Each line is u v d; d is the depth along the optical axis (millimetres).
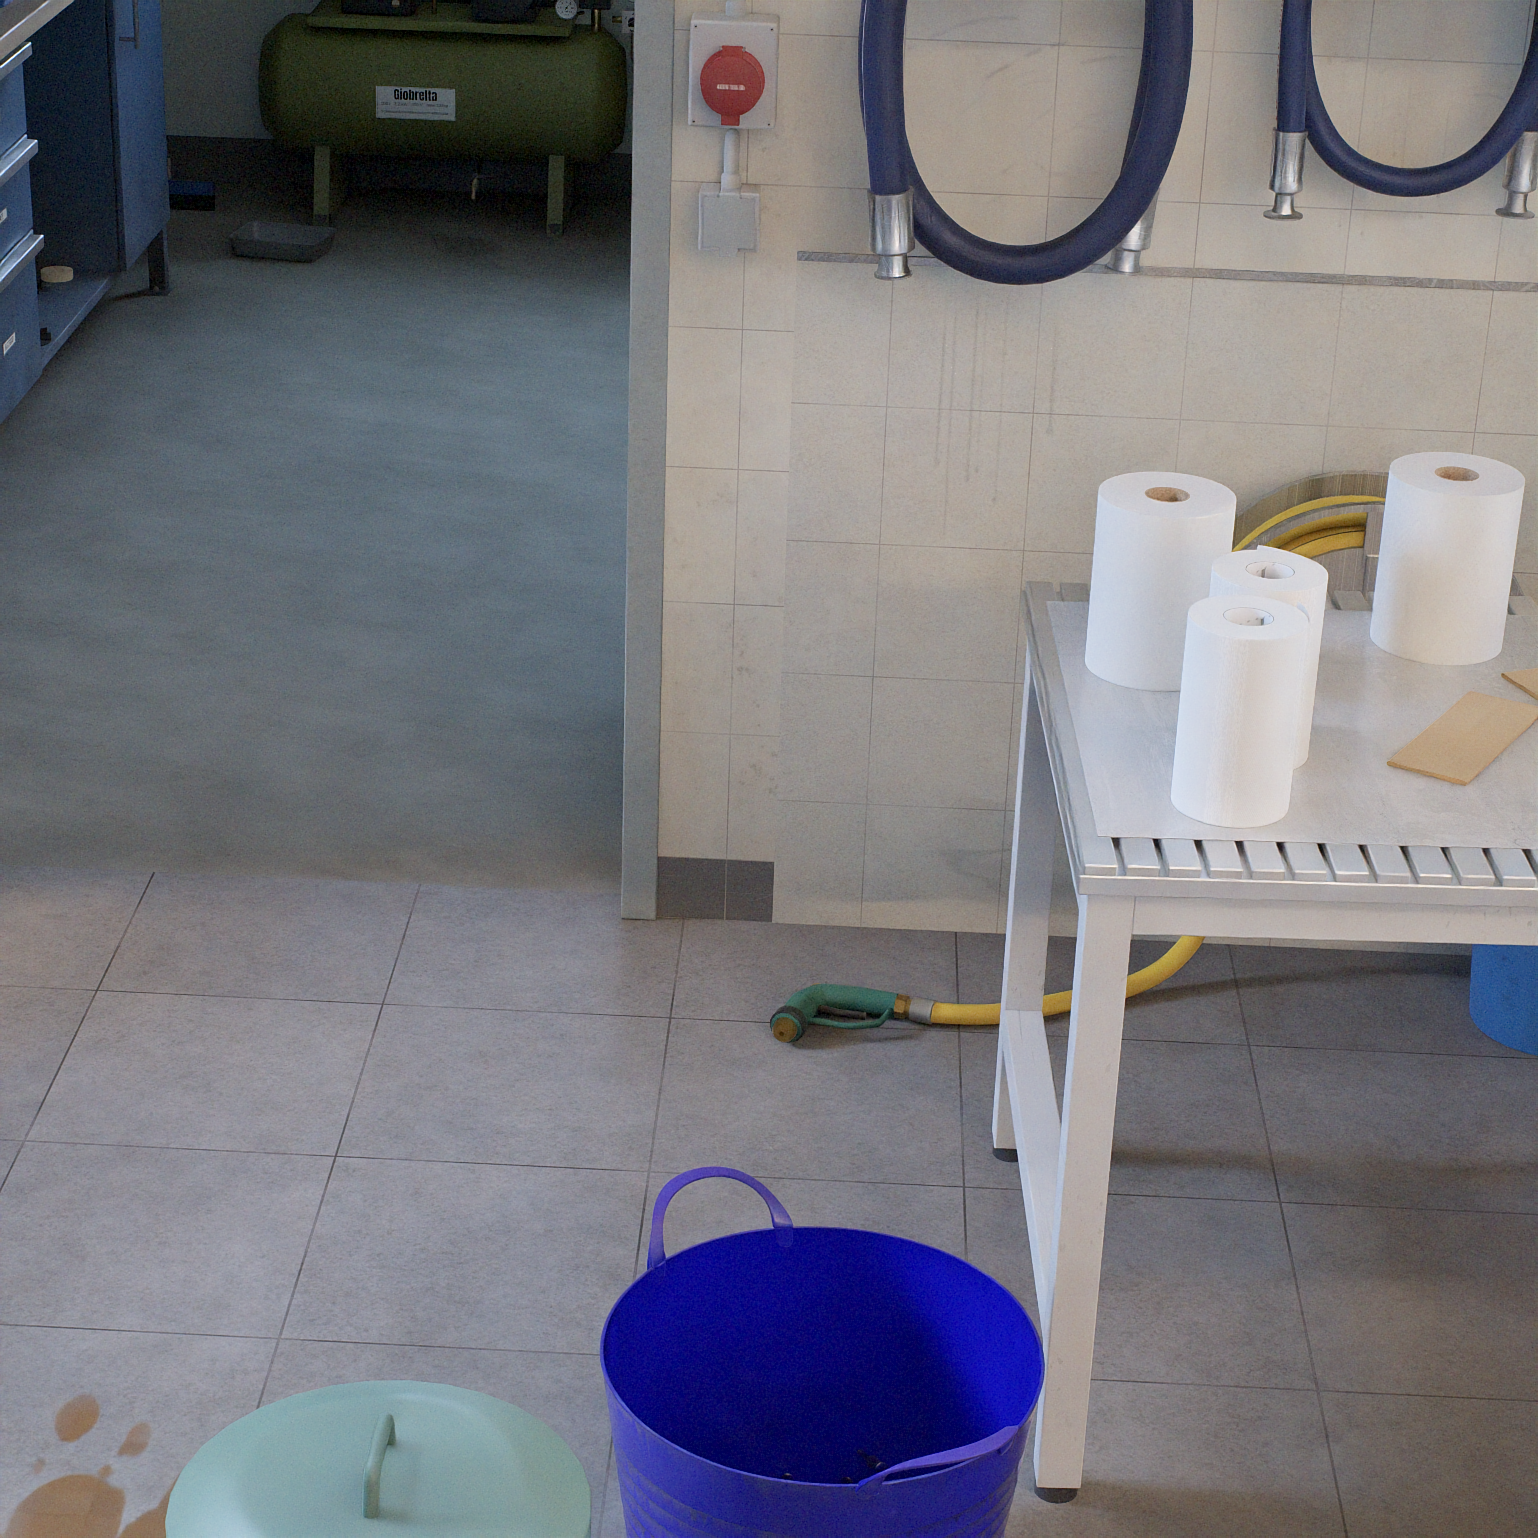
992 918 4606
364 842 4823
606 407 6785
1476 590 3530
